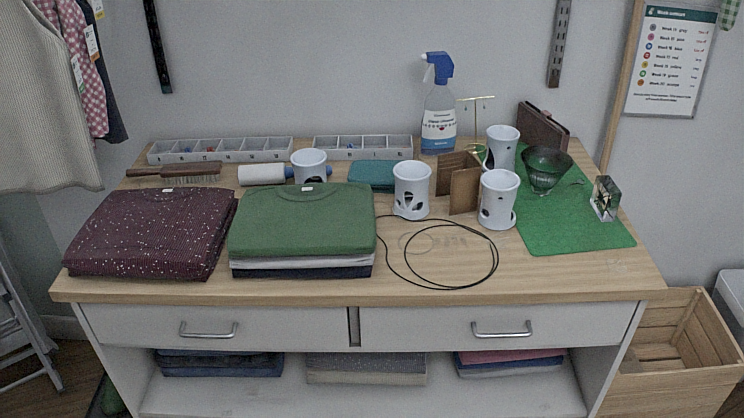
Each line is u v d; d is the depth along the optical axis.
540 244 1.027
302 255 0.937
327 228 0.970
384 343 1.059
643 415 1.538
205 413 1.263
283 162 1.309
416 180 1.046
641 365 1.777
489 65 1.283
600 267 0.973
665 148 1.412
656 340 1.844
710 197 1.510
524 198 1.156
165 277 0.951
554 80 1.287
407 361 1.270
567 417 1.248
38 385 1.749
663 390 1.457
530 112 1.284
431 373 1.357
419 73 1.301
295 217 1.001
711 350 1.591
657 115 1.340
